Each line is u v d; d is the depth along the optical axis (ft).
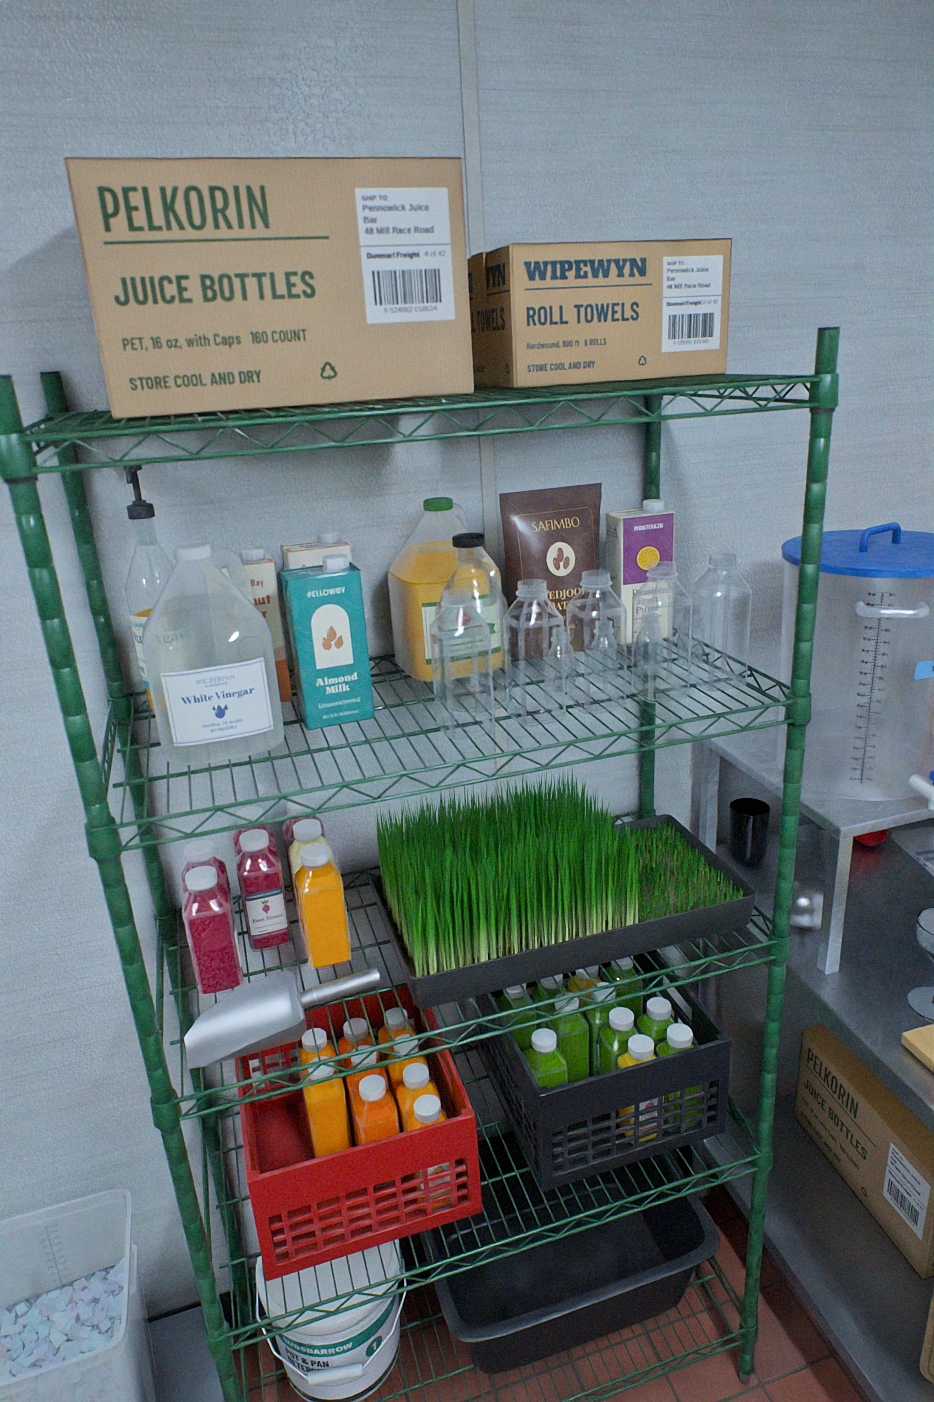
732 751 5.185
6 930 4.693
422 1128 4.322
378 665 4.838
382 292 3.244
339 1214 4.636
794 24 4.403
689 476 5.031
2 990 4.794
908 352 5.196
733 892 4.480
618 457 4.865
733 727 5.499
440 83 4.021
